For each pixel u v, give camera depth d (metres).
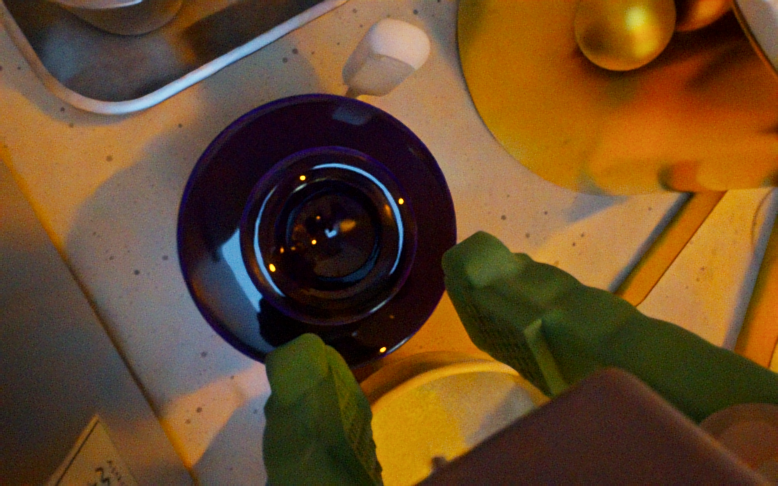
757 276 0.363
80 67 0.277
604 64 0.178
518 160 0.324
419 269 0.233
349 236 0.222
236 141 0.219
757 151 0.195
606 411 0.068
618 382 0.071
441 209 0.235
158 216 0.293
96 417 0.205
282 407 0.162
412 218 0.216
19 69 0.280
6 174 0.255
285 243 0.212
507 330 0.151
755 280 0.364
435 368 0.243
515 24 0.258
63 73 0.270
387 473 0.303
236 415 0.302
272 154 0.221
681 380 0.115
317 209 0.218
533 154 0.305
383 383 0.251
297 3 0.294
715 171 0.225
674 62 0.187
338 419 0.146
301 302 0.208
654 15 0.166
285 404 0.162
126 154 0.290
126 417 0.237
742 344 0.357
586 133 0.253
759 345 0.346
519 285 0.161
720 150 0.206
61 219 0.285
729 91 0.179
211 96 0.298
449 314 0.324
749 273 0.363
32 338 0.191
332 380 0.160
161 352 0.295
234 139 0.219
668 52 0.187
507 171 0.330
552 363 0.149
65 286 0.251
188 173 0.296
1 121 0.279
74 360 0.216
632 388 0.069
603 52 0.173
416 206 0.233
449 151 0.323
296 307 0.207
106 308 0.289
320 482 0.134
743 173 0.217
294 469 0.141
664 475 0.059
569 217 0.338
